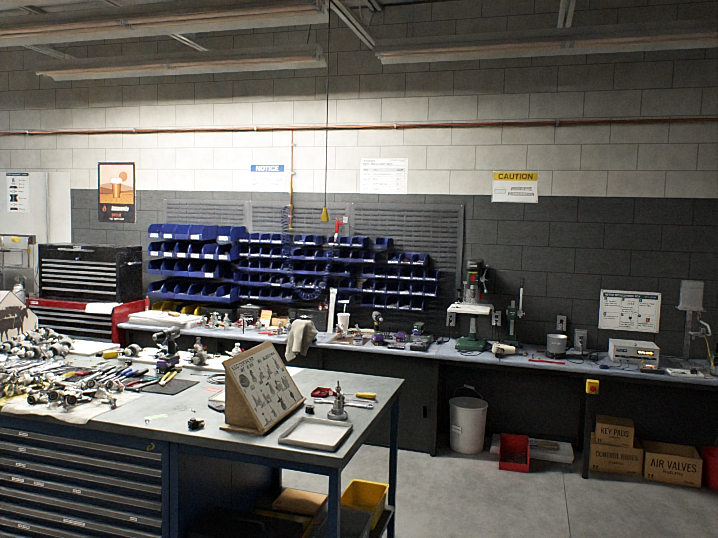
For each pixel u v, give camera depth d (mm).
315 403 2821
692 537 3410
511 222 4724
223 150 5430
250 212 5382
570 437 4713
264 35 5227
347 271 5103
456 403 4760
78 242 5987
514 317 4498
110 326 5168
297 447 2286
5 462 2740
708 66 4241
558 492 3929
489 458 4455
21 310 3910
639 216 4447
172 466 2455
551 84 4560
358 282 5088
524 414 4757
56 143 5976
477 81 4721
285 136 5240
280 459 2309
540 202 4648
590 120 4451
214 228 5428
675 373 3877
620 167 4460
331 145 5120
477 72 4715
